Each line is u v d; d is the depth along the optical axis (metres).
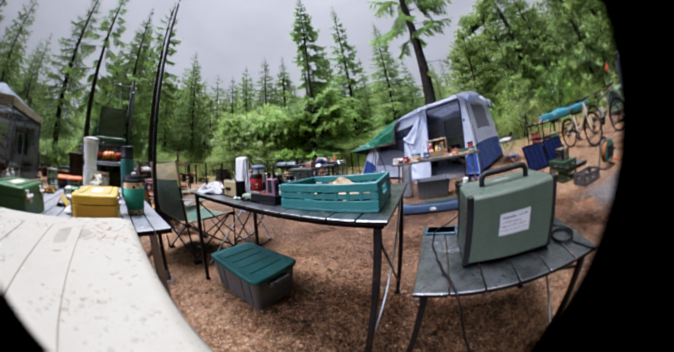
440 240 0.562
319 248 1.592
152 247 0.405
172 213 1.370
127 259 0.127
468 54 10.081
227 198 0.988
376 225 0.445
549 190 0.182
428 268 0.416
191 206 1.915
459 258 0.386
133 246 0.161
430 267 0.417
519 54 5.760
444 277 0.335
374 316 0.381
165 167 1.397
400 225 0.833
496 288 0.166
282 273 0.922
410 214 1.985
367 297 0.766
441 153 2.110
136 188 0.481
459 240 0.457
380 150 5.949
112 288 0.073
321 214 0.600
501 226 0.286
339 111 11.039
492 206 0.327
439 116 5.751
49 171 0.436
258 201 0.847
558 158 0.729
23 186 0.133
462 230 0.432
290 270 0.973
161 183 1.391
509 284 0.141
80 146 1.495
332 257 1.376
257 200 0.858
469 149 1.663
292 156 11.797
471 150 1.632
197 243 1.625
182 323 0.069
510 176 0.384
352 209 0.571
